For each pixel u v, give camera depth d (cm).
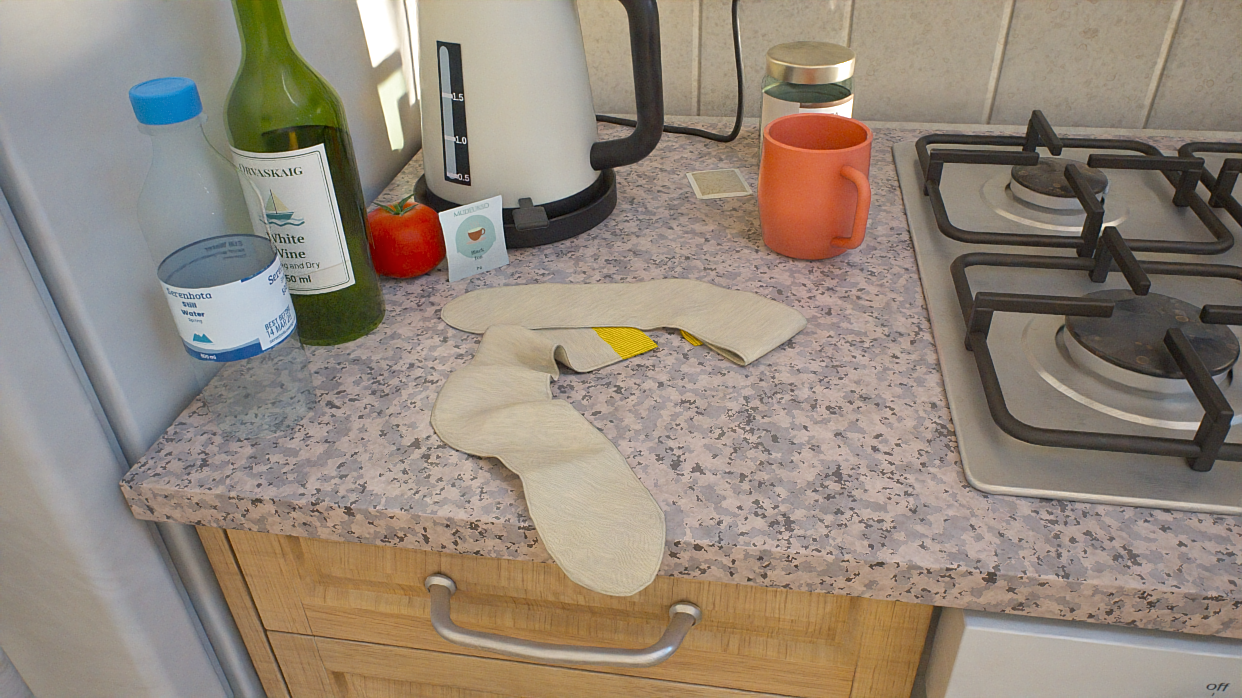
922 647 53.4
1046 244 67.6
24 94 44.1
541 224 68.2
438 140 71.5
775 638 56.4
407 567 57.7
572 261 71.2
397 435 53.9
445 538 49.2
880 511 47.4
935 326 60.9
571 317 63.5
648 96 70.0
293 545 58.5
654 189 82.1
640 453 51.9
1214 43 83.9
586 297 66.0
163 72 54.0
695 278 68.4
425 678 64.0
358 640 62.8
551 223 72.5
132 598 54.5
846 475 49.8
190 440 54.1
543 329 62.6
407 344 62.1
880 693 56.5
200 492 50.4
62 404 47.9
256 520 51.0
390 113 86.6
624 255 71.8
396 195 82.7
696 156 88.3
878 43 88.9
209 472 51.6
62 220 47.1
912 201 77.0
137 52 51.7
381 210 68.2
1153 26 83.9
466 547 49.3
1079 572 43.6
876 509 47.6
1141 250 66.7
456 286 68.5
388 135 86.5
